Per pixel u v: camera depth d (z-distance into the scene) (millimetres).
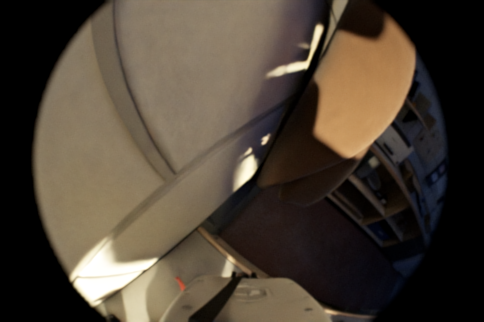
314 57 172
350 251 886
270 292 60
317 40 130
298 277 787
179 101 63
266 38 71
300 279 772
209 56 56
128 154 54
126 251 88
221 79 75
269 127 222
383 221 959
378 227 790
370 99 85
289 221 1130
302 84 218
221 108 96
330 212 1194
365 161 683
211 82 71
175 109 65
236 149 170
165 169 93
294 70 148
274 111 194
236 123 129
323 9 67
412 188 361
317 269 819
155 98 50
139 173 67
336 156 159
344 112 121
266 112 179
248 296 55
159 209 109
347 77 96
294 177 240
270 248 971
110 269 64
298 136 200
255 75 98
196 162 123
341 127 133
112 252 65
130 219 81
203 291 56
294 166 226
